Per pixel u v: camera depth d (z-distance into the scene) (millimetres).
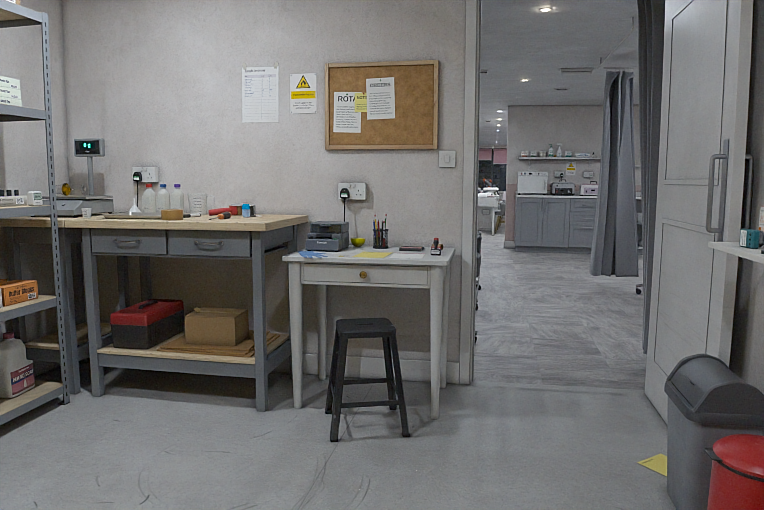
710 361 1947
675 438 1929
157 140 3323
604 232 5792
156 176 3322
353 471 2201
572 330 4313
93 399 2890
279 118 3180
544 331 4285
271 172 3224
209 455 2316
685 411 1791
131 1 3252
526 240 9039
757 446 1526
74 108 3395
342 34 3064
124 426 2576
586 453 2344
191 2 3190
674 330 2540
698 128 2293
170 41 3238
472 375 3205
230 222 2620
